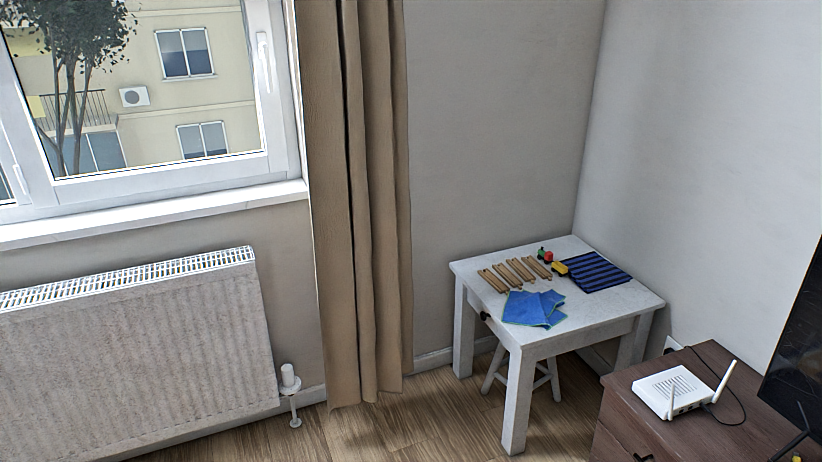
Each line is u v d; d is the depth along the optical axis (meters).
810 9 1.213
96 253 1.534
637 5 1.669
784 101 1.306
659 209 1.743
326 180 1.506
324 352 1.743
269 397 1.849
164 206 1.567
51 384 1.527
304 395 2.046
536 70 1.806
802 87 1.261
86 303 1.460
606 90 1.866
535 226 2.119
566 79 1.867
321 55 1.353
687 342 1.738
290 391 1.871
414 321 2.104
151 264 1.573
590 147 2.000
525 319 1.688
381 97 1.441
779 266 1.397
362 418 2.017
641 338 1.839
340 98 1.387
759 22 1.326
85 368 1.544
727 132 1.464
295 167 1.715
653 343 1.885
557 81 1.856
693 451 1.284
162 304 1.544
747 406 1.402
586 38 1.823
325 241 1.595
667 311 1.794
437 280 2.055
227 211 1.592
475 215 1.983
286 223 1.713
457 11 1.613
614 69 1.811
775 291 1.421
